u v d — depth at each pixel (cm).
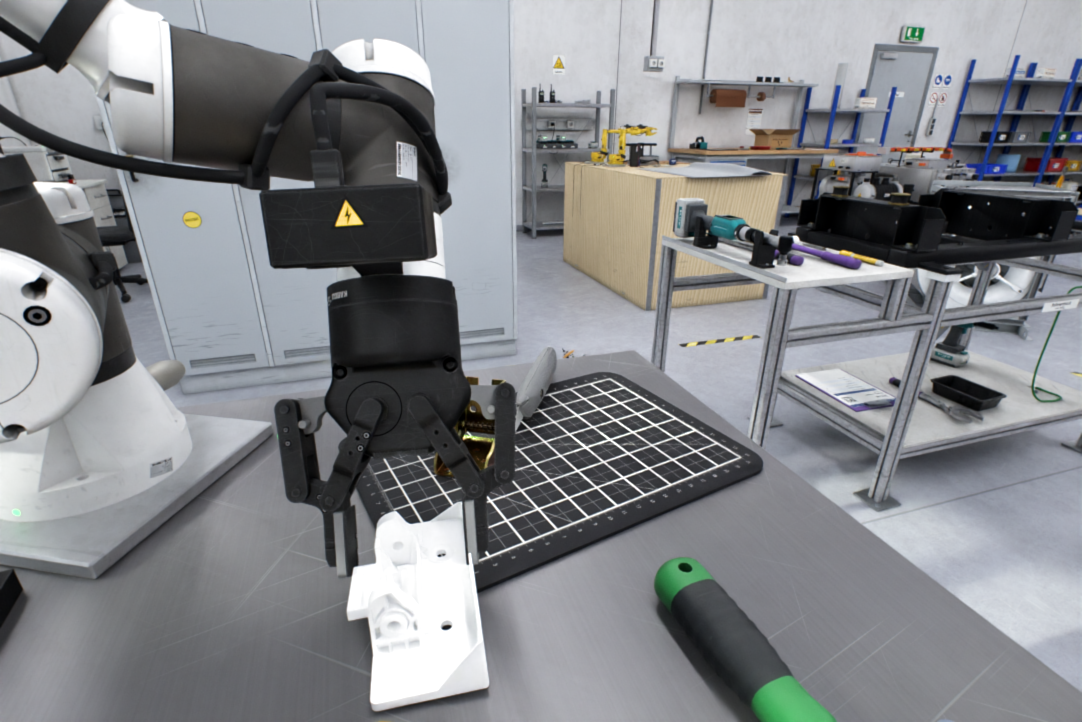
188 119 25.9
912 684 27.7
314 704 26.5
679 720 25.9
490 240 271.2
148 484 40.0
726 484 42.4
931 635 30.3
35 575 34.0
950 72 759.1
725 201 362.2
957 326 231.8
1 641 29.7
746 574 34.4
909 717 26.1
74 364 25.5
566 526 37.9
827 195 183.0
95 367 26.4
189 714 26.1
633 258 381.8
